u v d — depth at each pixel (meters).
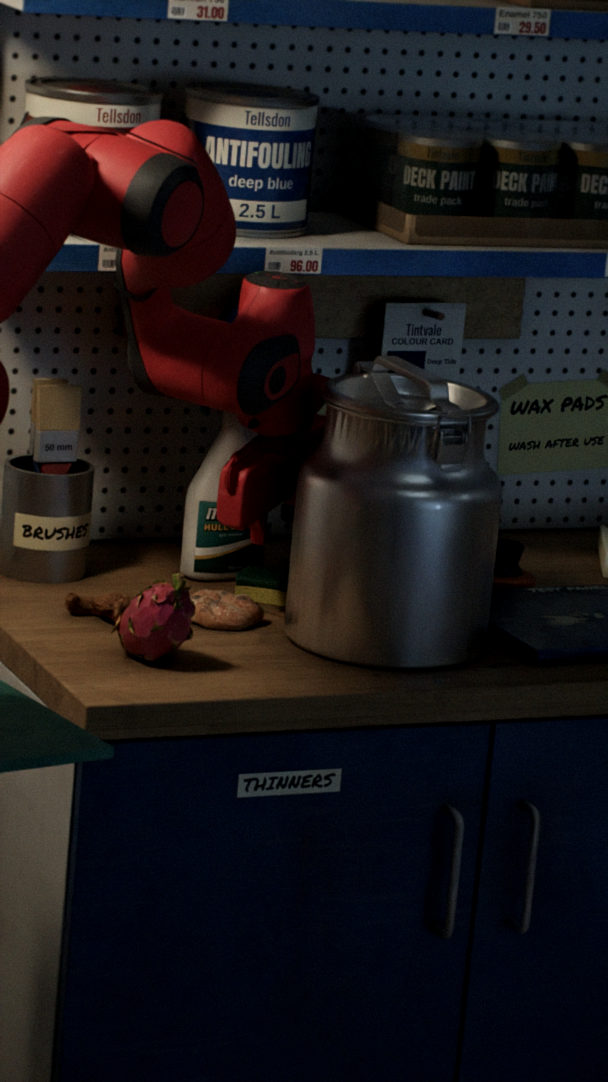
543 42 3.989
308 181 3.699
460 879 3.535
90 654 3.462
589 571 3.993
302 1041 3.508
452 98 3.959
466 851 3.528
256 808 3.407
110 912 3.369
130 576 3.782
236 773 3.386
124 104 3.539
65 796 3.352
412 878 3.509
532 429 4.131
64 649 3.472
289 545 3.987
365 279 3.955
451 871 3.485
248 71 3.841
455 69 3.951
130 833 3.354
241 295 3.548
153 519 3.949
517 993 3.606
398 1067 3.568
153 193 3.102
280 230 3.673
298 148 3.661
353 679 3.458
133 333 3.495
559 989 3.627
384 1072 3.562
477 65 3.961
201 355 3.484
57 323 3.829
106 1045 3.410
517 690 3.492
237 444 3.763
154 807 3.357
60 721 3.110
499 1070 3.624
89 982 3.382
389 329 3.935
